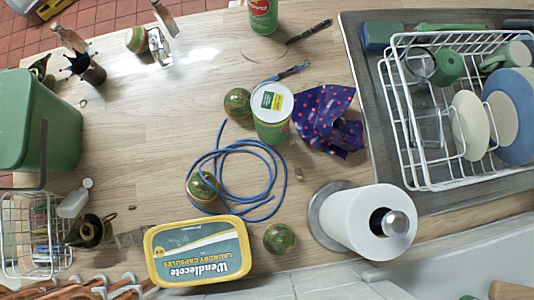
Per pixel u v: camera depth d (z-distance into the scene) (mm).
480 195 595
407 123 630
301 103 624
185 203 601
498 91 494
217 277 465
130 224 594
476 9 676
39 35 1692
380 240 357
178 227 479
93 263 579
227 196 603
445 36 667
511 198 594
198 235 476
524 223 504
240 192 604
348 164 612
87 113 636
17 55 1671
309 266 578
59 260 524
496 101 507
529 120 429
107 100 641
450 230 585
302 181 607
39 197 584
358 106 633
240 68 650
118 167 614
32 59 666
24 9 1487
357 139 589
